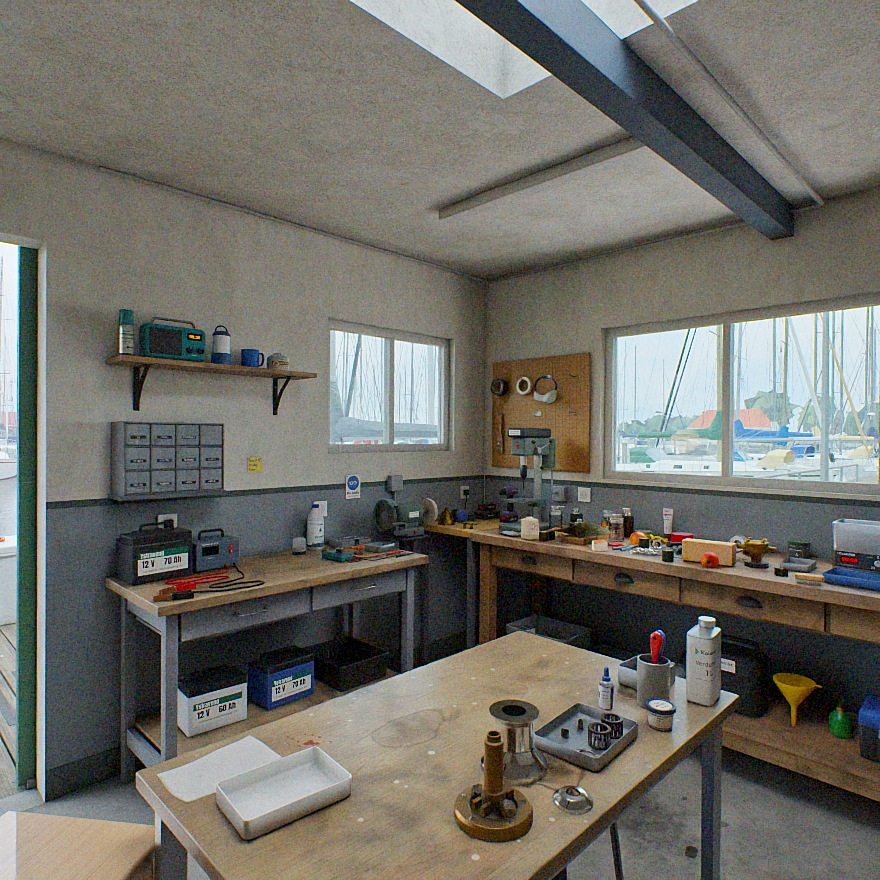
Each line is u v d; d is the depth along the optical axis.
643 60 1.735
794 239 2.817
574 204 2.810
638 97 1.713
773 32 1.611
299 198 2.762
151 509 2.608
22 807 2.300
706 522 3.104
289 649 2.806
